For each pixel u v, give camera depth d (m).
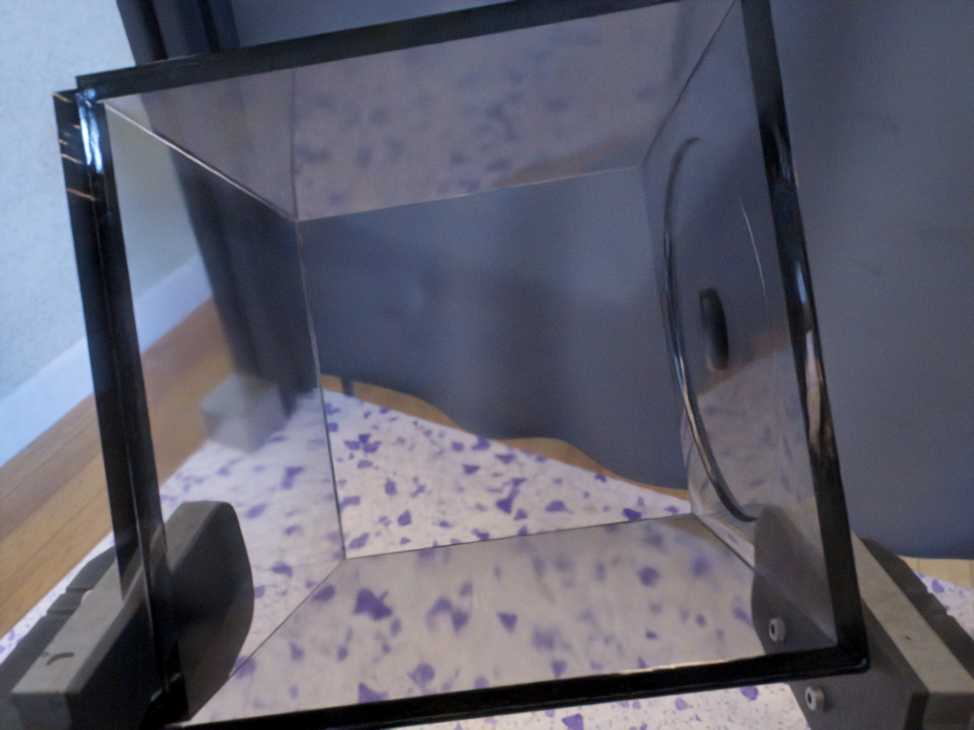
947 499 0.400
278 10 0.395
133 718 0.081
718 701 0.370
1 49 1.376
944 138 0.301
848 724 0.083
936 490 0.398
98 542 1.408
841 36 0.298
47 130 1.498
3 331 1.512
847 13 0.293
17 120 1.436
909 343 0.355
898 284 0.342
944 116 0.297
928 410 0.372
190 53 0.368
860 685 0.080
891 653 0.075
